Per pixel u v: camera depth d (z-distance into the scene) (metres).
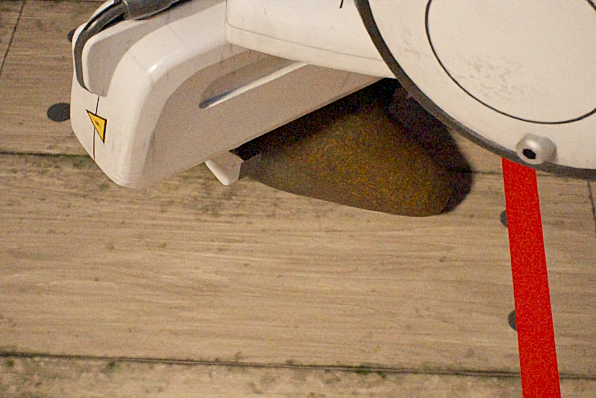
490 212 0.461
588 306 0.432
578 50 0.145
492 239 0.452
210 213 0.458
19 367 0.411
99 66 0.304
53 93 0.500
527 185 0.470
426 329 0.424
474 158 0.479
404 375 0.411
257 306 0.430
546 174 0.474
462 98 0.167
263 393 0.406
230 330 0.423
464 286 0.437
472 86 0.162
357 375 0.411
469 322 0.427
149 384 0.407
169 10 0.302
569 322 0.427
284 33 0.257
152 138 0.328
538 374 0.412
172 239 0.449
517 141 0.169
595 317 0.429
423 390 0.408
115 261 0.442
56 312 0.426
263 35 0.260
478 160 0.479
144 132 0.323
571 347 0.420
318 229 0.454
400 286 0.437
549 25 0.144
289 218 0.457
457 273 0.441
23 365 0.411
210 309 0.428
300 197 0.464
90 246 0.446
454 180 0.471
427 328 0.425
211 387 0.407
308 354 0.417
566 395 0.407
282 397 0.405
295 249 0.447
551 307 0.431
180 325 0.424
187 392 0.406
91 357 0.414
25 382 0.407
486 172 0.475
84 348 0.416
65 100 0.497
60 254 0.444
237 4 0.255
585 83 0.148
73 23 0.530
